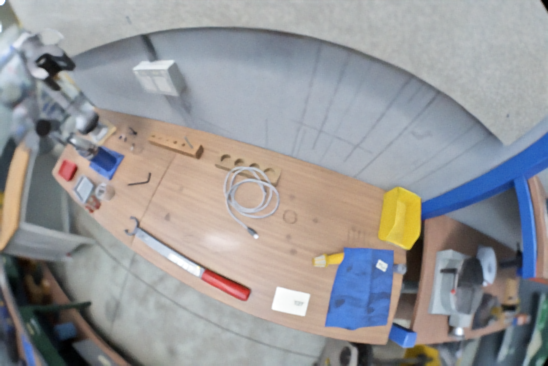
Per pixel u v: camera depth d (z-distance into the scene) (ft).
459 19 0.233
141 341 3.155
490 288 0.995
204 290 1.341
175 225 1.564
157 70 1.071
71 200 4.772
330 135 1.334
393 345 2.970
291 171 1.760
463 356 2.024
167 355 3.070
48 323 2.223
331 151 1.513
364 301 1.186
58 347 1.822
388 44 0.520
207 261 1.439
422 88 0.649
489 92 0.347
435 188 1.258
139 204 1.649
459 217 1.410
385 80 0.738
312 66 0.864
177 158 1.853
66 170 1.860
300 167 1.776
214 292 1.336
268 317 1.252
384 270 1.340
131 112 2.179
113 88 1.680
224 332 3.422
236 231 1.541
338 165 1.664
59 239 2.841
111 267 3.931
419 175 1.237
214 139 1.935
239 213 1.605
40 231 2.180
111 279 3.790
